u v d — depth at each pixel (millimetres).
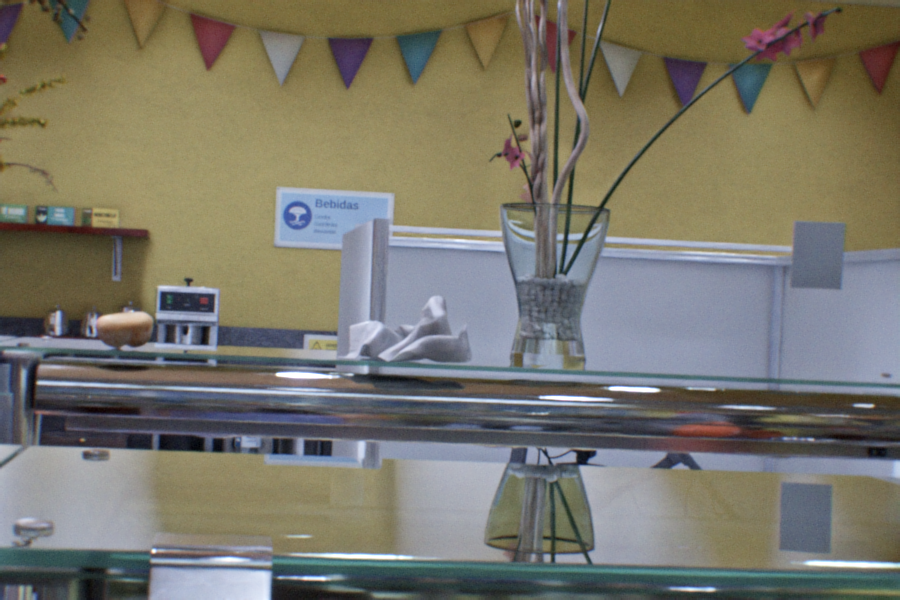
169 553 719
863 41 6831
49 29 6451
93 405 2580
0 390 3202
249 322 6546
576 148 2733
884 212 6845
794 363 5819
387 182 6606
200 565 718
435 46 6626
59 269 6459
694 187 6752
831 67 6791
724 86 6764
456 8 6635
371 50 6596
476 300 5864
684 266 5956
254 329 6537
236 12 6534
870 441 2725
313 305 6574
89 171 6471
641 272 5937
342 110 6584
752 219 6780
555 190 2770
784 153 6795
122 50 6483
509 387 2668
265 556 724
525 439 2725
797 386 5778
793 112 6798
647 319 5940
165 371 2607
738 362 5982
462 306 5859
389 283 5827
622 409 2677
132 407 2586
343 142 6585
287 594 946
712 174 6760
